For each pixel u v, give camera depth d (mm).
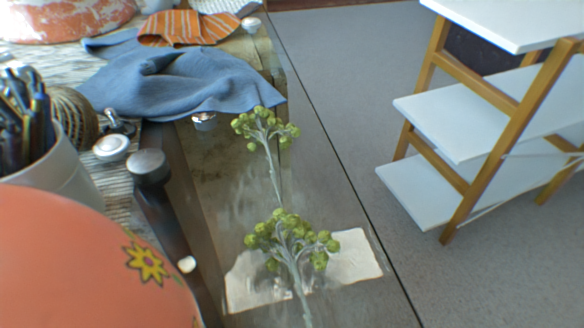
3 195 143
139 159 330
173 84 440
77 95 356
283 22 2519
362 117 1688
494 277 1085
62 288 127
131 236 176
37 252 129
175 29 581
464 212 1019
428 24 2530
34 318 116
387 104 1772
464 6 757
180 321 162
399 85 1908
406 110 990
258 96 445
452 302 1025
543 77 693
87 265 139
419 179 1209
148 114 408
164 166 332
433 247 1161
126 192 332
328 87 1883
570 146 1138
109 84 442
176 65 473
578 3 781
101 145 349
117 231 169
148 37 572
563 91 1076
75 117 343
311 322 236
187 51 517
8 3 521
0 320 111
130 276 150
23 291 118
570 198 1327
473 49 1958
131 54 517
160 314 152
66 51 540
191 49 530
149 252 175
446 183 1197
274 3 2767
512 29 670
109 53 531
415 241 1177
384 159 1472
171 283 171
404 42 2305
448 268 1105
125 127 389
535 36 648
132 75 408
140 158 331
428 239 1184
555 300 1034
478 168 1254
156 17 589
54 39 549
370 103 1777
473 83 861
